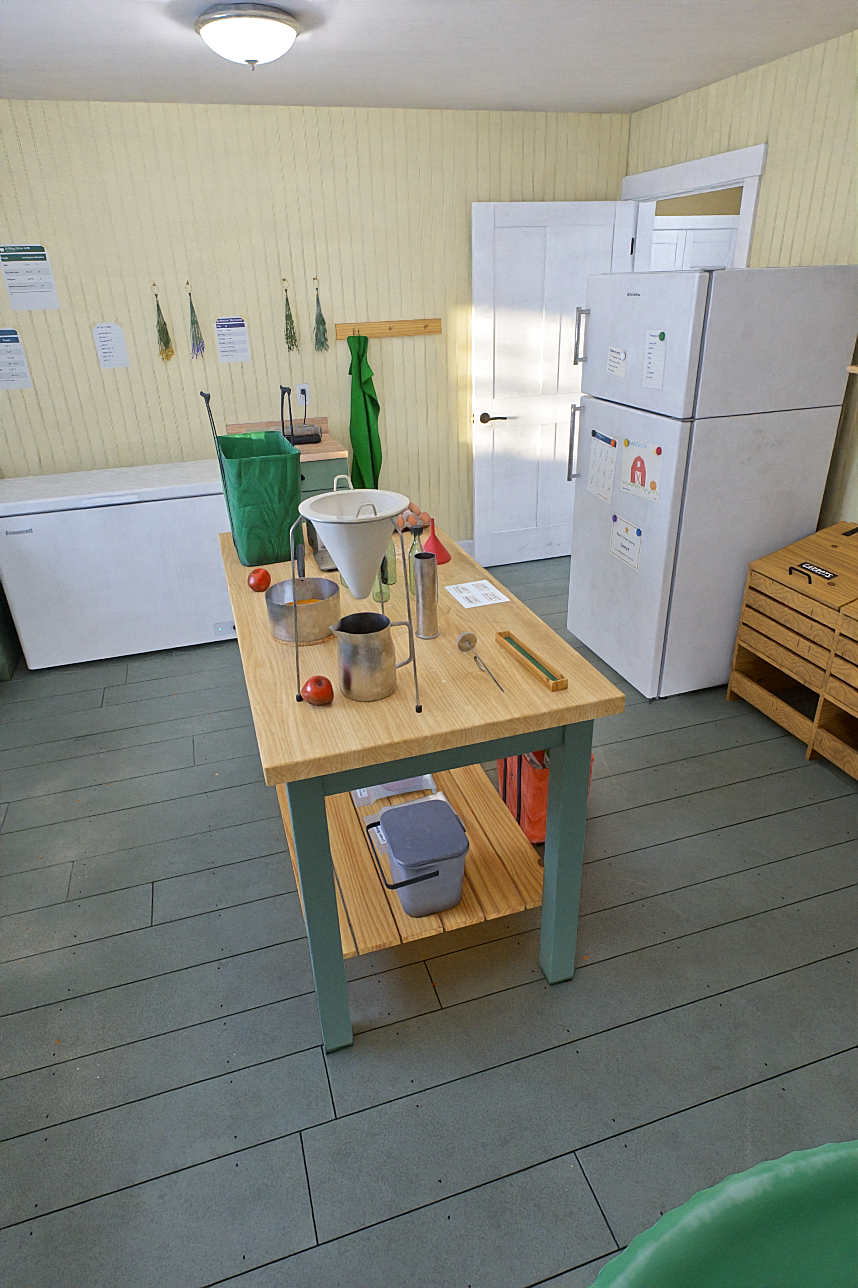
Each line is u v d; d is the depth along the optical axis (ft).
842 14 8.238
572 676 5.312
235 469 6.961
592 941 6.855
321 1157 5.244
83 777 9.415
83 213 11.368
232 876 7.758
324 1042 5.879
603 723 10.139
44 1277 4.661
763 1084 5.606
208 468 12.288
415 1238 4.783
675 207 24.284
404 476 14.660
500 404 14.199
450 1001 6.338
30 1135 5.447
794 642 9.123
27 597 11.353
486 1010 6.247
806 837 8.002
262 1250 4.752
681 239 24.792
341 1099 5.610
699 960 6.626
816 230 9.800
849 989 6.312
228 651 12.504
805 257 10.038
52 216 11.278
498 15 7.865
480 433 14.323
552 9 7.745
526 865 6.659
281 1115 5.517
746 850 7.855
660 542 9.491
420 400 14.121
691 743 9.645
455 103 11.823
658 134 12.495
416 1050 5.945
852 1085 5.577
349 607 6.561
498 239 12.962
